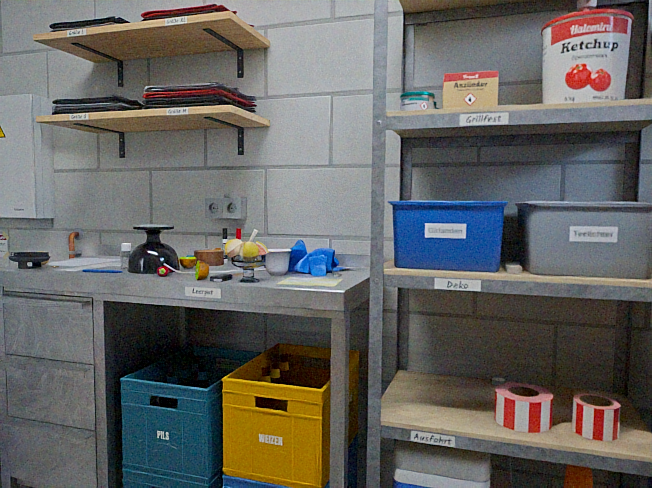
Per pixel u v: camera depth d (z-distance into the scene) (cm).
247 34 171.4
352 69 176.7
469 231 128.3
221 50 189.4
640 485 158.3
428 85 169.2
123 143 206.7
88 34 172.9
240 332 197.1
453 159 168.6
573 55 121.2
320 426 138.5
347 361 135.0
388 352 179.8
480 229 127.4
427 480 136.1
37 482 171.7
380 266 132.4
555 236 122.1
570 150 157.8
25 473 169.8
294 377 182.8
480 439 128.1
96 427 159.4
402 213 132.8
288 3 182.0
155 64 200.2
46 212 215.7
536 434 128.1
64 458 164.2
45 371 159.9
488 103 126.8
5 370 169.3
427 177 171.5
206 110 161.3
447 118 125.2
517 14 159.7
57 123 184.8
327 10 177.9
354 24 175.4
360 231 179.8
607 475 161.0
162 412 153.8
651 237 116.7
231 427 146.9
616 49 119.4
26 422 168.1
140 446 157.2
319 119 181.4
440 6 161.5
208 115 165.5
